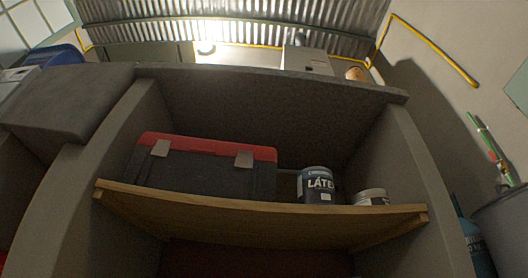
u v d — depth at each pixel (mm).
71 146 397
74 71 527
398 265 479
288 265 726
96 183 352
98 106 449
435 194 423
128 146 482
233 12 1660
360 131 787
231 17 1669
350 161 936
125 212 434
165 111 687
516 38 486
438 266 341
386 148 645
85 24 1542
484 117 692
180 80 606
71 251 260
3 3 519
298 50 1481
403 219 454
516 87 517
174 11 1615
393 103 660
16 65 759
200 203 372
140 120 532
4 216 320
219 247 738
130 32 1739
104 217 378
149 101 570
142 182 395
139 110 521
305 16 1682
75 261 265
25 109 387
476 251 492
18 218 381
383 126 675
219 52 1787
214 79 607
